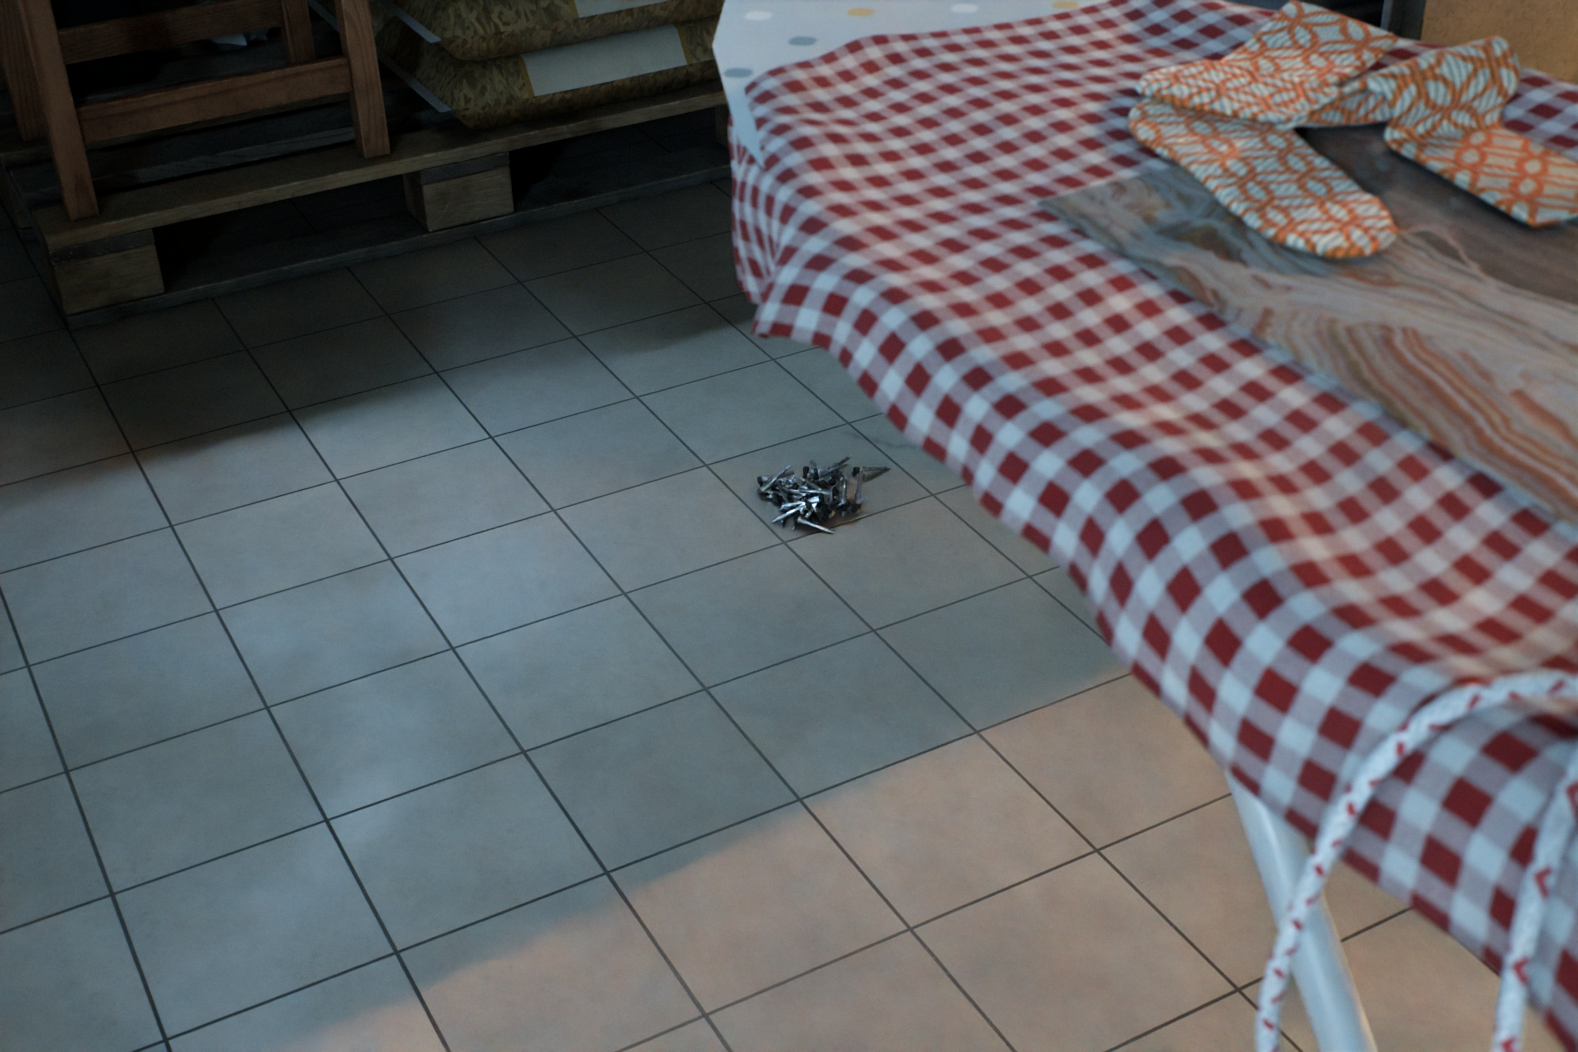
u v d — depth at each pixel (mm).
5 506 2332
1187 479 626
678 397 2523
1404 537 610
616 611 2123
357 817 1847
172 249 2944
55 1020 1638
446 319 2726
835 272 777
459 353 2639
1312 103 902
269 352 2654
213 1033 1622
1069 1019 1616
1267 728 573
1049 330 729
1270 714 571
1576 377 691
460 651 2067
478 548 2233
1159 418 666
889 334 739
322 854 1804
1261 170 839
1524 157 850
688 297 2769
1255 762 578
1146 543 616
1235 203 811
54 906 1753
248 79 2718
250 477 2377
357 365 2616
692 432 2446
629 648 2065
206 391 2564
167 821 1847
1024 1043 1595
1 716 1989
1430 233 795
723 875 1770
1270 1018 591
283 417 2501
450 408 2511
